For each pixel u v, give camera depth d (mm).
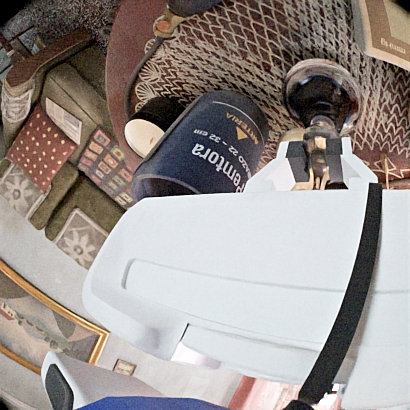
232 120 203
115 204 1449
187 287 83
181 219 105
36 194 1076
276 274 68
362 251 51
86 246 1311
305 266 65
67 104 821
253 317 65
